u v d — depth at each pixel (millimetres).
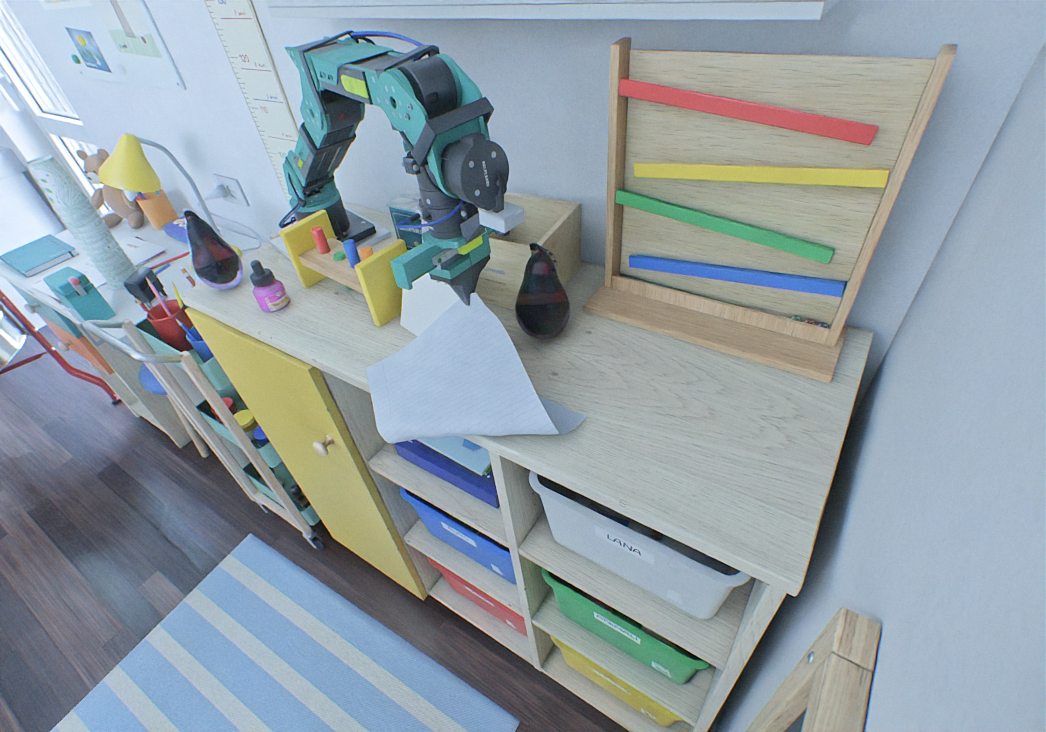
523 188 902
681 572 661
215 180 1481
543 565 824
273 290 874
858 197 581
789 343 688
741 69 569
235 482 1820
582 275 875
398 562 1271
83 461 1973
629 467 589
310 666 1350
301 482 1326
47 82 2336
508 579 1075
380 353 784
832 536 589
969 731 175
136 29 1240
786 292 696
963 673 194
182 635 1445
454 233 605
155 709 1316
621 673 945
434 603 1437
